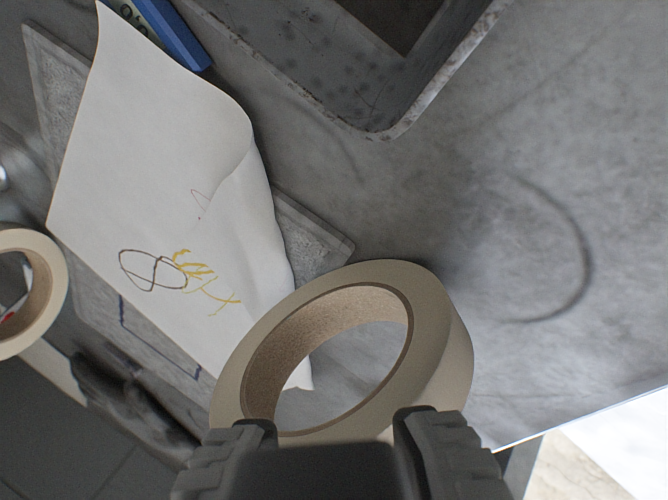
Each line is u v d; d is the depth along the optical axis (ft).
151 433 2.111
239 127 0.804
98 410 2.821
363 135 0.581
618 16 0.479
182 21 0.732
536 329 0.790
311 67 0.591
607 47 0.499
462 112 0.618
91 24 0.840
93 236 1.330
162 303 1.388
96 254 1.398
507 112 0.591
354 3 0.586
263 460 0.242
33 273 1.580
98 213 1.229
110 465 3.271
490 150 0.632
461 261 0.776
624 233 0.616
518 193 0.652
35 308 1.566
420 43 0.580
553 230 0.662
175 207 1.041
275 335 0.856
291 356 0.878
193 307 1.307
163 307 1.402
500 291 0.776
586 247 0.654
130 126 0.938
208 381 1.612
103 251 1.362
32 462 3.160
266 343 0.845
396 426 0.523
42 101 1.034
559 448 6.055
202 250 1.095
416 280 0.770
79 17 0.844
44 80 0.982
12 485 3.077
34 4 0.878
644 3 0.463
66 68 0.923
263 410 0.798
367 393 1.187
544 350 0.811
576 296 0.711
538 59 0.537
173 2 0.727
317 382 1.277
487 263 0.753
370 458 0.236
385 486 0.215
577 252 0.665
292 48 0.592
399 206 0.765
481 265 0.761
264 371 0.835
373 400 0.635
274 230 0.880
